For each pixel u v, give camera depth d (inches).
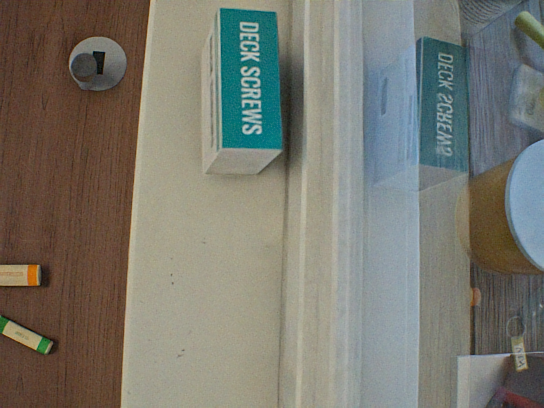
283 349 19.67
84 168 29.47
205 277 19.41
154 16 20.43
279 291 19.91
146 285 18.91
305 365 18.08
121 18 31.18
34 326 27.68
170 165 19.73
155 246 19.18
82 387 27.76
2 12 29.68
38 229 28.46
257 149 17.01
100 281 28.78
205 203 19.80
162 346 18.72
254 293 19.70
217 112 17.29
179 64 20.36
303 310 18.34
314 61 19.81
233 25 17.44
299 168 19.49
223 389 18.95
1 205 28.20
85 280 28.62
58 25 30.30
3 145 28.67
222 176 20.09
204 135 19.80
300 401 17.86
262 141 17.06
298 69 20.47
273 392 19.31
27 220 28.40
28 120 29.16
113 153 29.94
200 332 19.08
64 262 28.51
